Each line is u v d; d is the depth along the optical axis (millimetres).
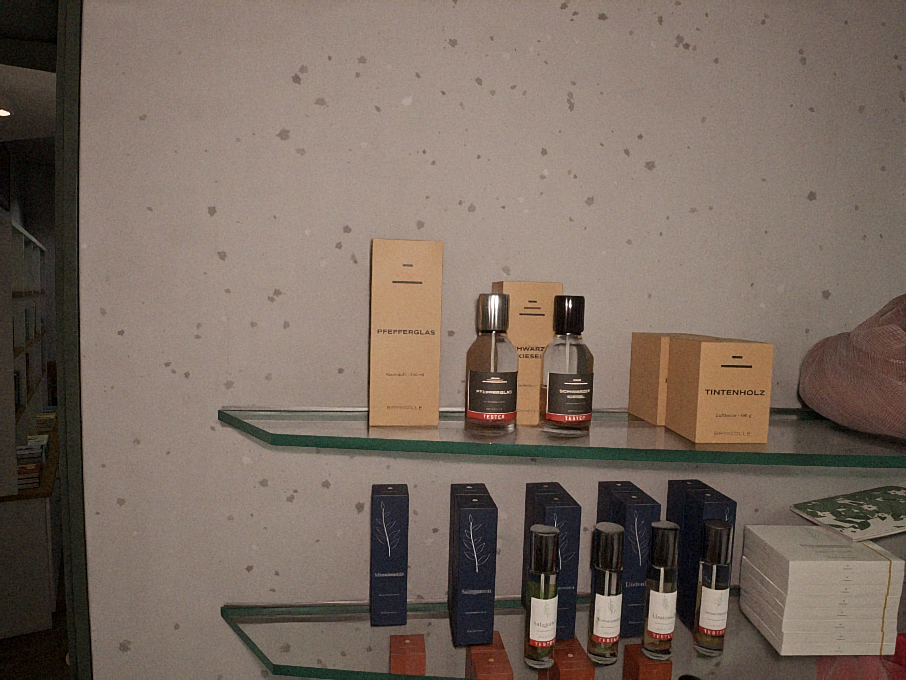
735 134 600
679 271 603
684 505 577
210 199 542
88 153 526
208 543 564
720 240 606
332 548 579
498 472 594
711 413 472
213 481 560
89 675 559
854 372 473
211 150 539
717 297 610
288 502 571
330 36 545
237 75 537
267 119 543
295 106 546
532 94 572
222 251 547
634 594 538
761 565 550
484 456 591
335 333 565
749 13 593
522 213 579
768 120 604
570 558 527
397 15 551
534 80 571
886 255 632
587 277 591
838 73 610
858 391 472
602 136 583
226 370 555
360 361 570
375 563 543
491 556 518
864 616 504
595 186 586
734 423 474
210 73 534
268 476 566
